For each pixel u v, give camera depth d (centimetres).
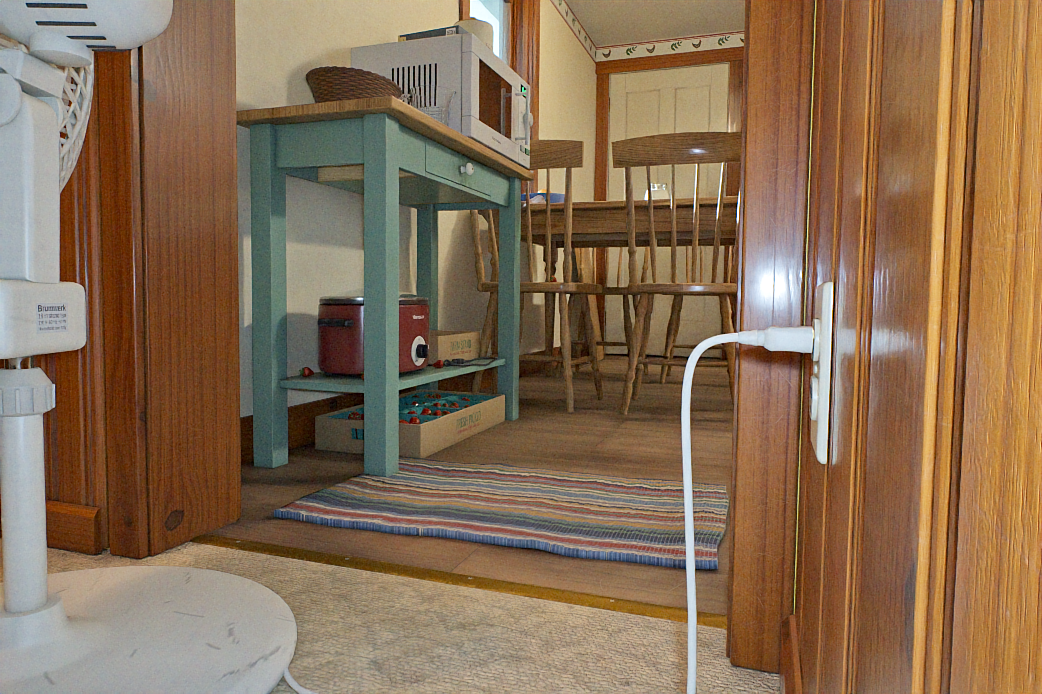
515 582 96.3
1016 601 10.6
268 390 158.3
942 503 16.5
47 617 70.5
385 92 156.9
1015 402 10.9
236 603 84.2
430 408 199.4
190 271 110.1
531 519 122.3
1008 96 11.7
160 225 104.4
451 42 182.0
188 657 71.2
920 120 19.5
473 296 290.8
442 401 212.7
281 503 132.5
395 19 224.1
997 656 11.3
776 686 71.5
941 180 17.5
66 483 108.0
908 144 21.1
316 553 105.9
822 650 44.0
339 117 149.1
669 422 224.3
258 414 159.6
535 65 352.6
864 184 31.2
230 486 119.9
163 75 104.1
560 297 243.3
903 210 21.5
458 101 182.2
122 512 104.0
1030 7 10.8
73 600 83.5
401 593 92.9
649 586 96.1
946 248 16.6
